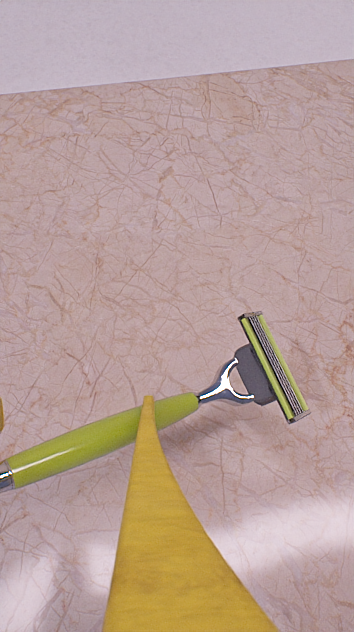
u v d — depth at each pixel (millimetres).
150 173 373
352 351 313
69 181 365
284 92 424
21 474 151
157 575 84
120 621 74
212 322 317
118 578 84
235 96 418
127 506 105
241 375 201
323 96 424
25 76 416
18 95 403
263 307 325
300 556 257
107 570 249
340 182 380
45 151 377
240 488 271
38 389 290
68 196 358
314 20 476
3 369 295
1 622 236
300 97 422
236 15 472
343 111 417
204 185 370
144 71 428
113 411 287
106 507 262
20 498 262
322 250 349
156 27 457
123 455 275
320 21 475
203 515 263
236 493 269
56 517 259
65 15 457
